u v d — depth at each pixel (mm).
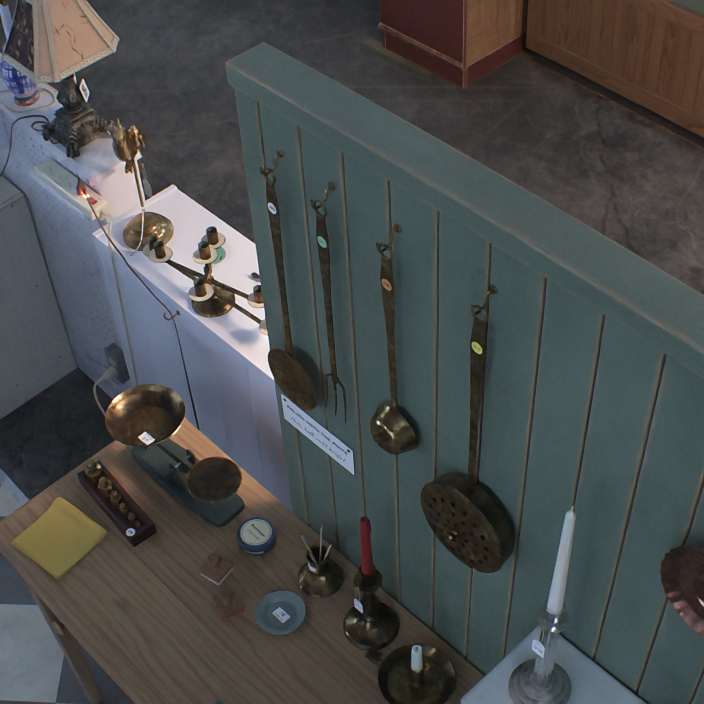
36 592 2374
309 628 2284
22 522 2480
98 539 2435
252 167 1793
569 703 1788
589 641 1821
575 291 1362
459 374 1678
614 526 1589
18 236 3395
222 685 2206
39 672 3113
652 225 4233
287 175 1732
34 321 3622
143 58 5126
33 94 3064
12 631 3203
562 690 1782
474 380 1602
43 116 3019
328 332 1847
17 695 3066
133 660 2248
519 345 1527
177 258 2868
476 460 1779
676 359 1292
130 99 4912
